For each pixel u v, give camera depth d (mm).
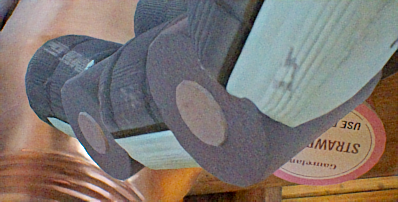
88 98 117
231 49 73
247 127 80
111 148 121
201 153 93
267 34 68
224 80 78
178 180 191
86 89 116
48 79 136
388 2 59
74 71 129
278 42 68
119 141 115
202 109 86
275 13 65
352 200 660
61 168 160
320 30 64
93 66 124
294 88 72
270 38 68
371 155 360
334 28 63
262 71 72
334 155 364
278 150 81
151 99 97
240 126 81
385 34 66
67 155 164
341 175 374
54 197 154
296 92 72
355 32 62
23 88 175
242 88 76
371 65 73
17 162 162
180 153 101
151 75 92
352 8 60
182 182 194
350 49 64
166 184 188
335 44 64
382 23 63
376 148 356
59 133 168
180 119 92
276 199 659
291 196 689
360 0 59
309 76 69
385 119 435
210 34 74
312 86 71
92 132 123
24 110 174
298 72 70
